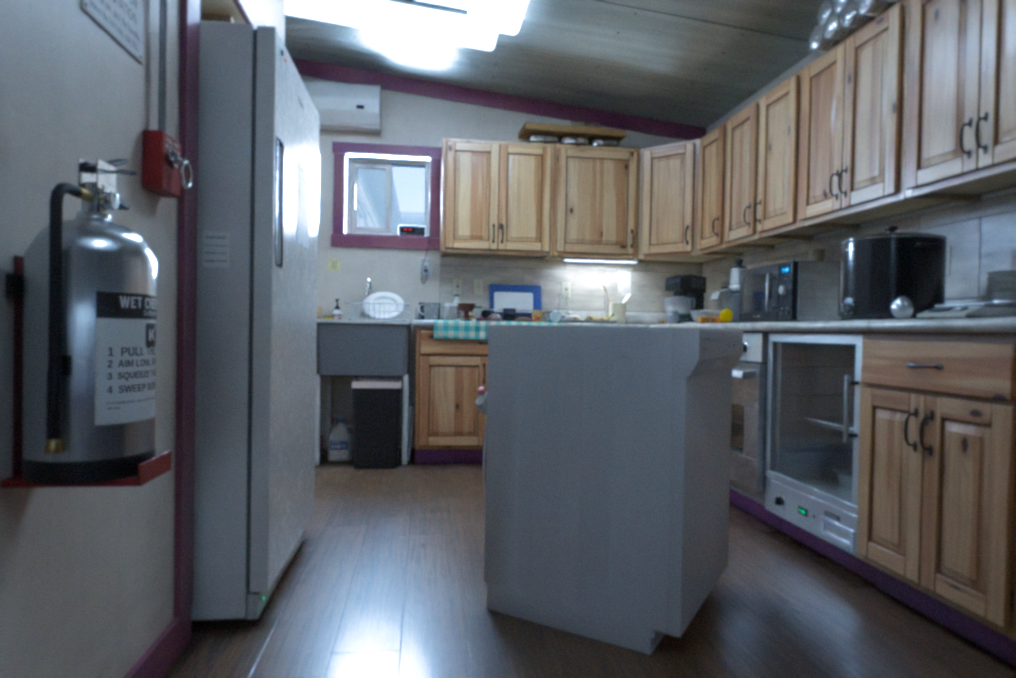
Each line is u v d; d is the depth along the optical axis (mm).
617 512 1747
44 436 935
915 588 2016
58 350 914
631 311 4759
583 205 4375
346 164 4526
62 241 919
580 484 1800
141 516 1445
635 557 1719
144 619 1470
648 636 1702
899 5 2401
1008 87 1943
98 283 948
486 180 4292
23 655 1023
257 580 1813
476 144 4275
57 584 1115
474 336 3978
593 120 4688
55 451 910
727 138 3757
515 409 1905
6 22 956
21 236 1000
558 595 1836
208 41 1772
